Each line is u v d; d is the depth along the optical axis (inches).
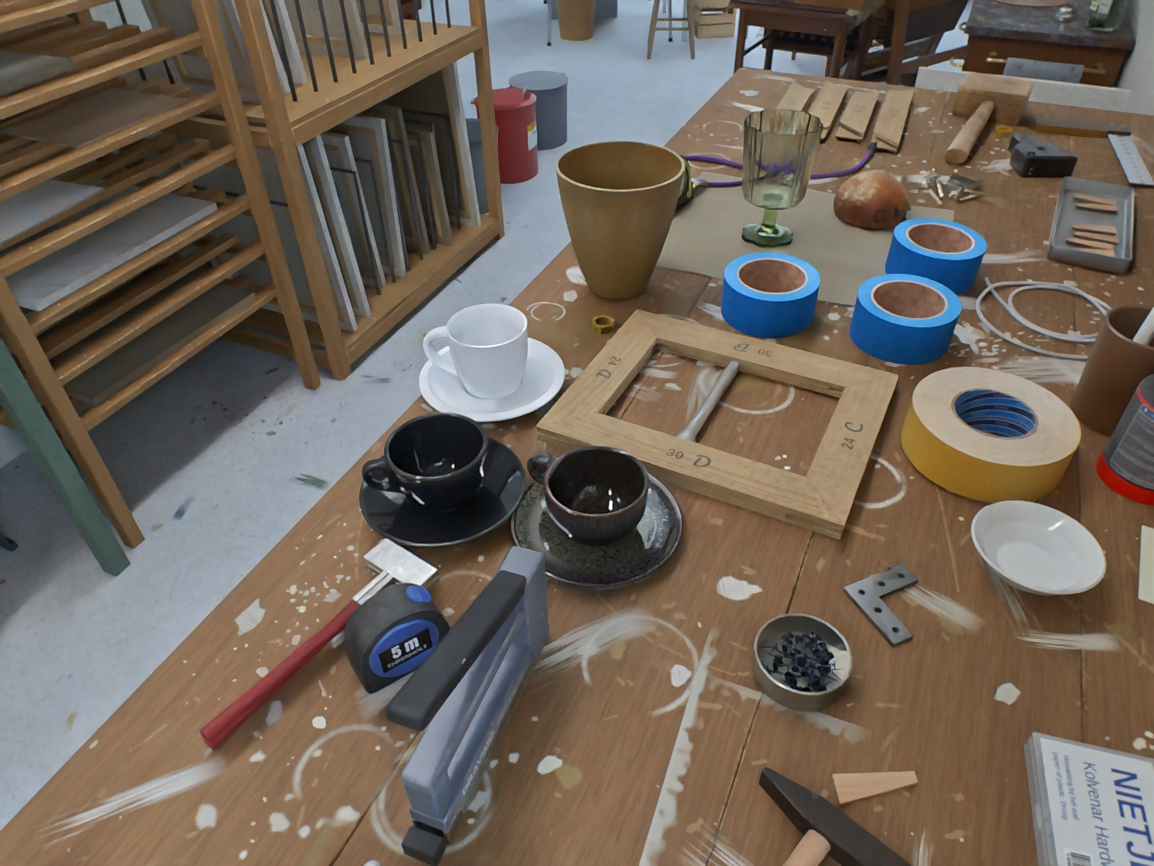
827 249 42.81
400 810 20.58
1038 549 26.43
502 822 20.31
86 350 67.37
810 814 19.53
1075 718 22.13
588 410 31.73
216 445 85.02
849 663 22.68
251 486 80.15
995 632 24.33
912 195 47.81
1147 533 27.12
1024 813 20.19
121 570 71.74
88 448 66.78
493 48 196.35
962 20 209.13
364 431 86.31
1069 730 21.86
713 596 25.58
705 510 28.46
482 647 19.12
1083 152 52.43
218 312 79.57
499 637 21.07
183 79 81.69
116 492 70.50
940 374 31.11
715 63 183.69
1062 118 57.21
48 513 77.78
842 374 33.22
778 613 25.03
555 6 214.29
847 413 31.29
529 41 200.46
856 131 54.17
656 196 34.81
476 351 31.10
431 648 23.29
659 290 39.97
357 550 27.34
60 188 68.34
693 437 30.63
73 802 20.86
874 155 52.54
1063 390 33.28
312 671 23.76
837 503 27.61
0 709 61.68
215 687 23.40
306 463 82.60
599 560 26.46
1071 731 21.84
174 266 78.21
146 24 84.70
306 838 20.08
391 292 101.40
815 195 47.91
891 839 19.79
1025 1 98.47
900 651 23.90
